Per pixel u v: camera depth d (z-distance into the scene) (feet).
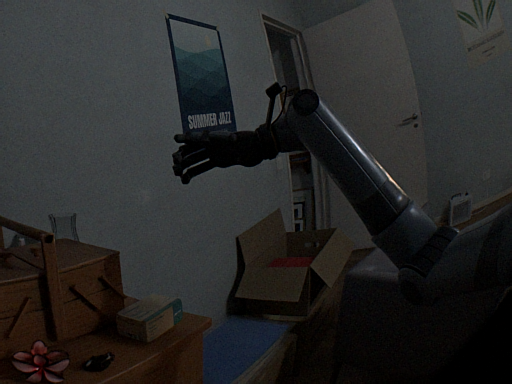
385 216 0.821
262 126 1.631
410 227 0.694
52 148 2.842
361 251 5.214
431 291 0.384
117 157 3.240
